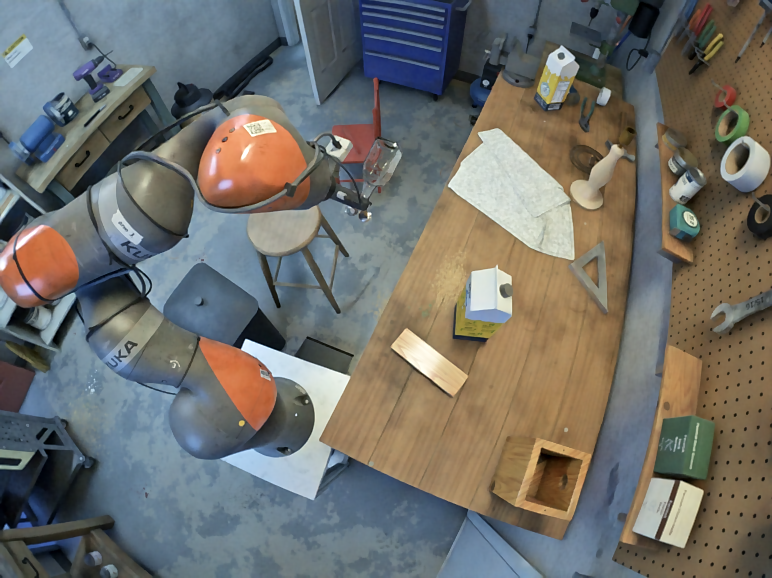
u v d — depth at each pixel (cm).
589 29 134.8
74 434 156.7
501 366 84.1
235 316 125.2
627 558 41.5
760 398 31.2
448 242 99.0
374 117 160.5
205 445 53.3
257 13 255.4
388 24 202.3
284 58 293.5
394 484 150.0
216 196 36.4
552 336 86.6
